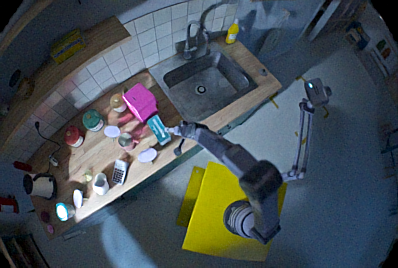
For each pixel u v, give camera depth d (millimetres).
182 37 955
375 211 1780
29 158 813
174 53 1060
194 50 1032
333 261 1549
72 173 833
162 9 668
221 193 949
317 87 447
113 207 1101
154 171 880
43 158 830
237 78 1137
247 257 856
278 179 338
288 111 2070
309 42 2571
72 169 838
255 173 349
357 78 2553
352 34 2500
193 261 1548
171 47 988
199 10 800
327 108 2167
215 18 933
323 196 1814
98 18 508
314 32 2345
